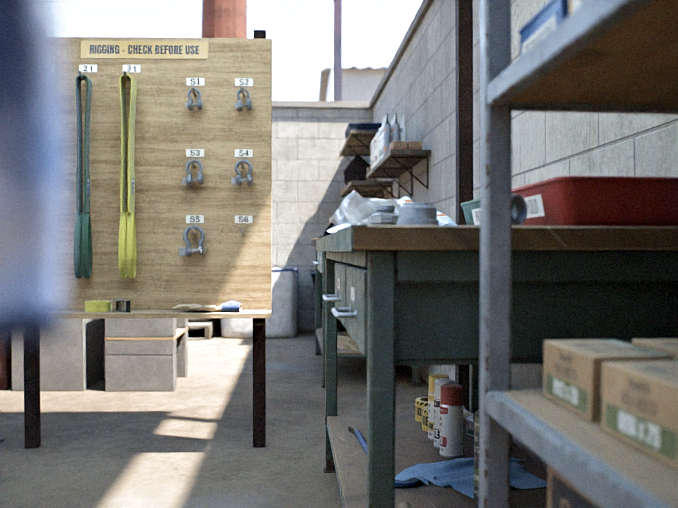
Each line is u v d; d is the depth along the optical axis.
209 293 2.899
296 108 7.307
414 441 2.251
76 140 2.867
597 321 1.175
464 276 1.126
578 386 0.815
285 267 7.308
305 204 7.316
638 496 0.540
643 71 0.793
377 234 1.078
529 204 1.263
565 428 0.756
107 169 2.874
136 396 3.938
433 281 1.125
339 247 1.351
